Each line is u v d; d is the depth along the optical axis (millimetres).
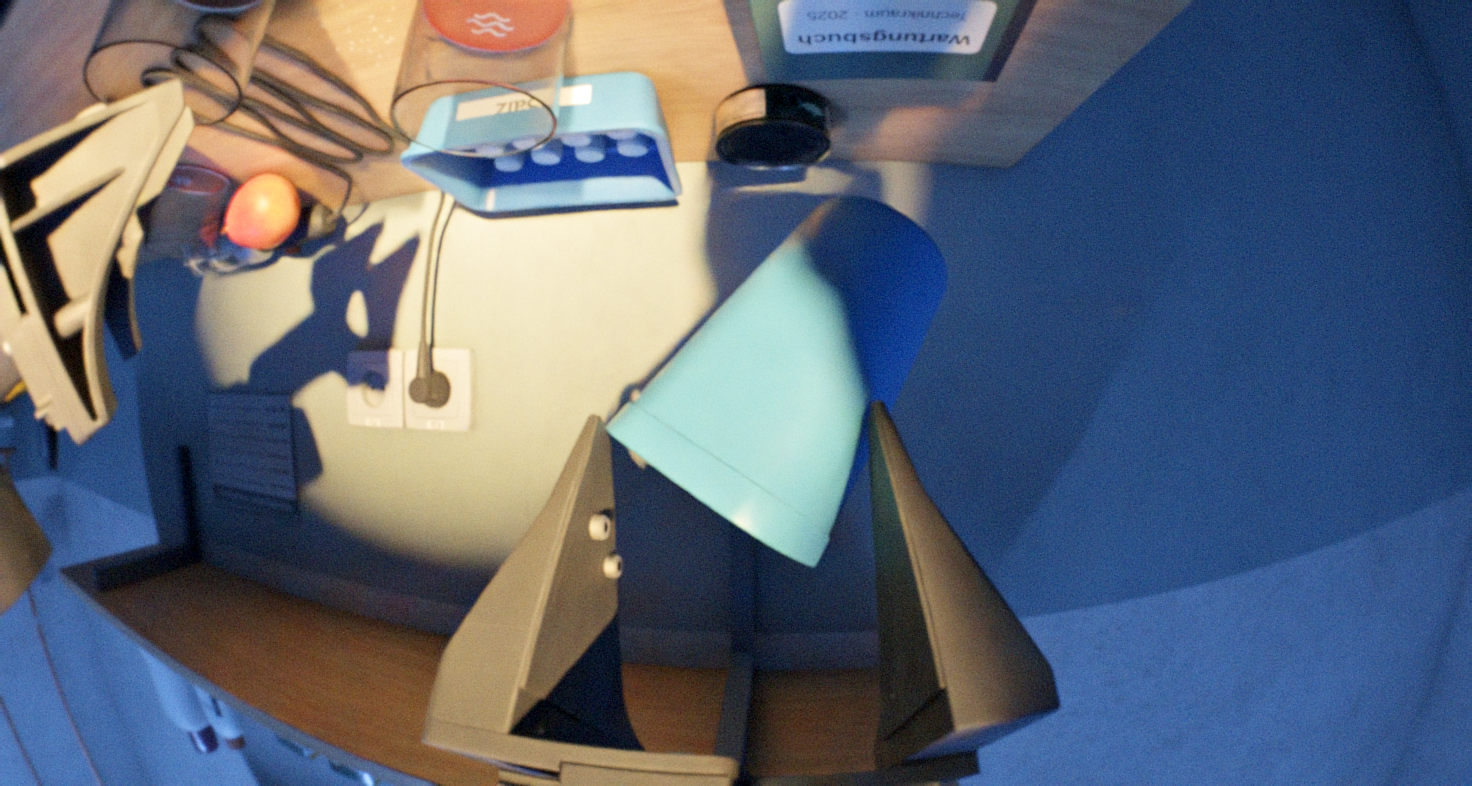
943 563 96
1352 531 416
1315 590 421
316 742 269
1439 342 396
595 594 123
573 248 481
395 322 493
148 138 97
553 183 426
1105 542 448
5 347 64
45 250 72
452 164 366
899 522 106
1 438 400
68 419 82
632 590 476
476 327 487
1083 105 451
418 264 492
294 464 503
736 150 380
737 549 450
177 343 523
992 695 76
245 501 508
